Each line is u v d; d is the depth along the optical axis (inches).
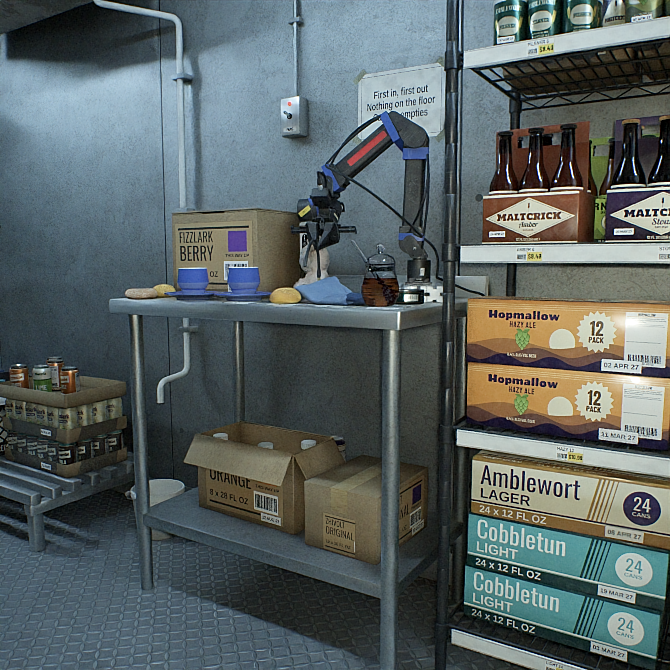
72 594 73.31
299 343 84.09
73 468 89.69
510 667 59.83
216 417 93.39
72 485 87.83
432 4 69.79
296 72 79.13
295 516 67.43
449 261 51.39
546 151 51.68
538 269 66.76
